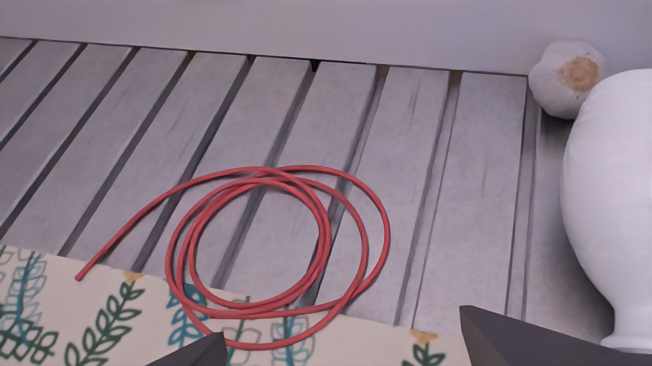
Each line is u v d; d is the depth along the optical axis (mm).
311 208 348
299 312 303
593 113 279
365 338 292
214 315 306
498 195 338
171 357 108
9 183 404
